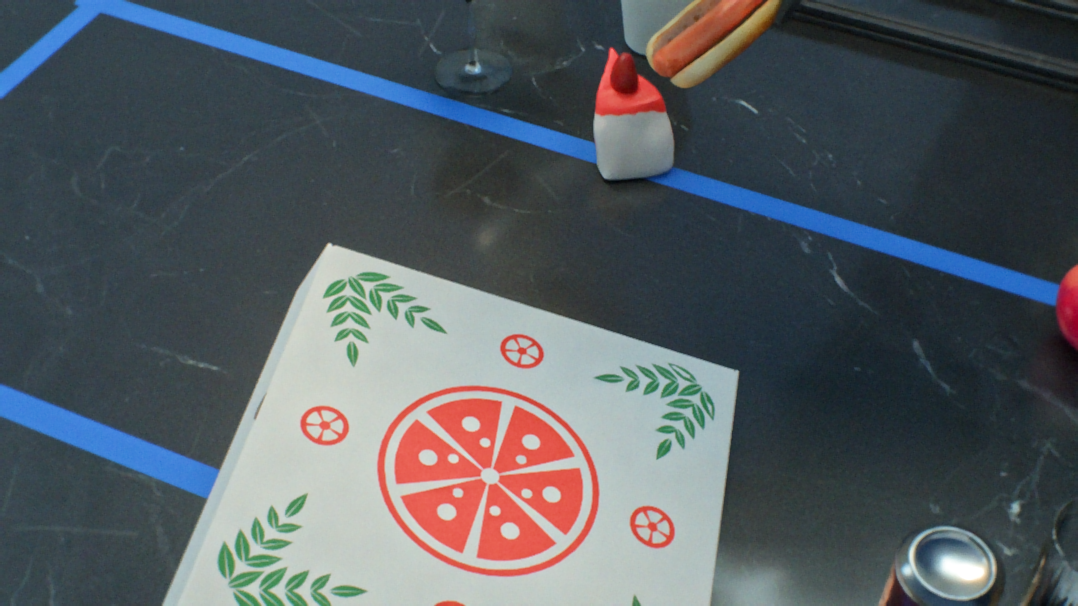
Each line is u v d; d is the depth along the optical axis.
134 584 0.966
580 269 1.172
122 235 1.199
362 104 1.318
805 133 1.290
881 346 1.114
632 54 1.370
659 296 1.151
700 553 0.924
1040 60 1.337
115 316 1.135
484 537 0.885
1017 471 1.032
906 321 1.132
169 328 1.126
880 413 1.068
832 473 1.030
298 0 1.431
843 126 1.297
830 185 1.242
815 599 0.959
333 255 1.012
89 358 1.105
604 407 0.978
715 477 0.968
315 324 0.965
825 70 1.354
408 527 0.876
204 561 0.822
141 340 1.118
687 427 0.986
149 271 1.170
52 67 1.356
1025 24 1.406
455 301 1.011
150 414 1.067
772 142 1.281
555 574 0.881
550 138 1.284
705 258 1.181
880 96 1.327
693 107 1.315
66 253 1.184
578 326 1.025
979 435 1.054
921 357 1.107
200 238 1.196
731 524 1.000
